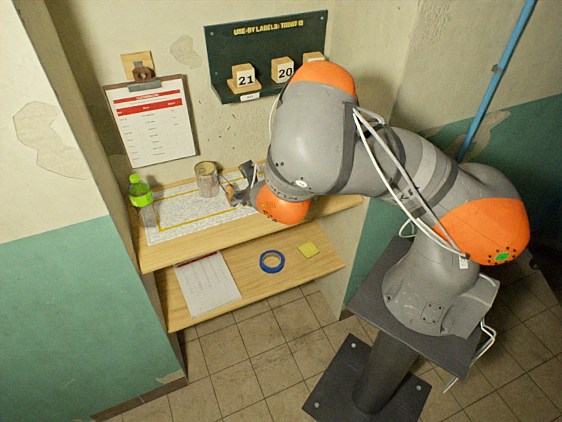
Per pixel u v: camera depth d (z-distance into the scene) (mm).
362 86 1151
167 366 1506
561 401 1683
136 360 1377
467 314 917
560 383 1739
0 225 785
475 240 683
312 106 550
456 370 903
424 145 647
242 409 1636
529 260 2245
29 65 614
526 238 694
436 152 658
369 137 662
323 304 2009
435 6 869
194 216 1245
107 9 927
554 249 1951
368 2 1014
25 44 593
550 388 1723
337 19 1174
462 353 933
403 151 616
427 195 660
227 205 1285
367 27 1048
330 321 1940
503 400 1682
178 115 1134
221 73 1151
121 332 1220
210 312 1472
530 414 1643
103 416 1560
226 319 1937
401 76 979
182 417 1609
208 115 1245
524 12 971
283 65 1135
